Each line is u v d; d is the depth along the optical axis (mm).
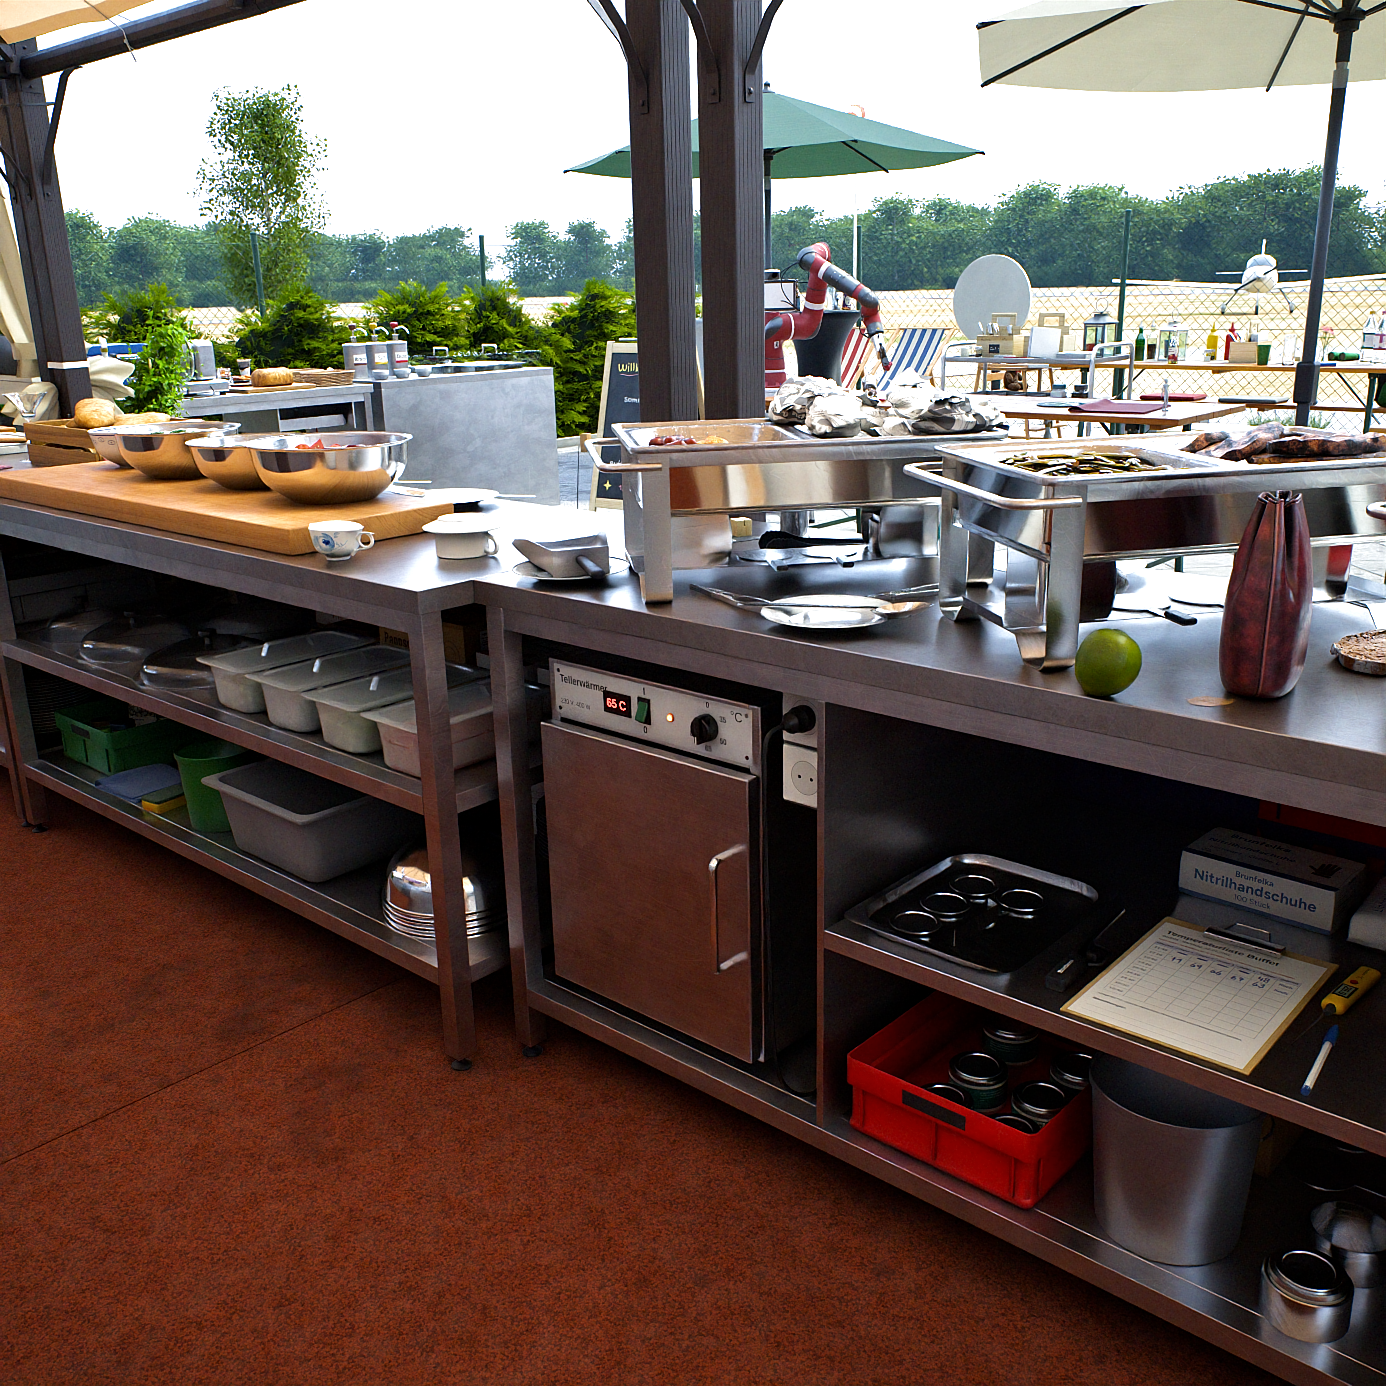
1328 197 5085
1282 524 1427
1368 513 1414
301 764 2503
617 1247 1946
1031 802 2276
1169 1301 1629
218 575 2551
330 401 6816
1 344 5633
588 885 2238
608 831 2170
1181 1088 1806
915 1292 1847
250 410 6502
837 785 1828
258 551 2466
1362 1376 1509
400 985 2693
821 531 2526
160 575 3921
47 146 4526
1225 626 1467
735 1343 1766
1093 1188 1823
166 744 3395
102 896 3130
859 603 1899
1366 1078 1498
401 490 2954
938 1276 1875
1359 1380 1503
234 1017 2591
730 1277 1883
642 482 1914
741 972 2039
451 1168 2130
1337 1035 1562
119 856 3351
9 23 4245
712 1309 1825
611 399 7032
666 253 2680
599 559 2158
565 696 2205
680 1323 1802
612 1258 1925
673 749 2458
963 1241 1942
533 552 2184
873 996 2001
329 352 10149
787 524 2391
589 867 2225
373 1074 2391
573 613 2042
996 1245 1932
